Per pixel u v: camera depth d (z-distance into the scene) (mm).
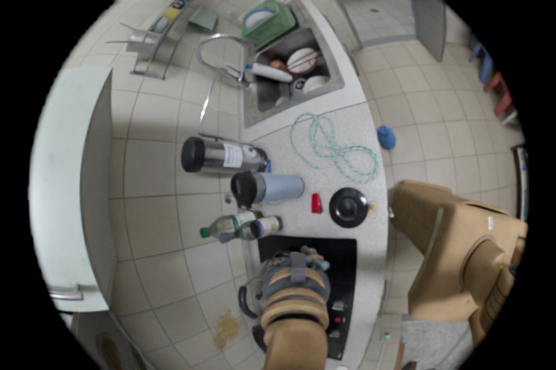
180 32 405
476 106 356
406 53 711
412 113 849
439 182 766
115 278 244
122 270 276
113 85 234
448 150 684
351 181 438
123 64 234
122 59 219
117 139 300
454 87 487
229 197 654
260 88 683
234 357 503
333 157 458
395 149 989
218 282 570
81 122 71
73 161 69
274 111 597
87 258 78
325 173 488
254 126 674
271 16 421
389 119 987
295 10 479
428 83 674
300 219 551
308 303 103
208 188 599
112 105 257
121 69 237
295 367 54
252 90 677
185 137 523
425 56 583
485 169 415
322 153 490
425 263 236
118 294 231
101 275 106
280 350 64
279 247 604
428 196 406
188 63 495
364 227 416
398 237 993
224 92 681
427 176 834
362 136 407
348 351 402
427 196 412
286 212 587
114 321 153
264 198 383
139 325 244
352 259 430
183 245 483
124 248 303
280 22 513
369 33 872
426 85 694
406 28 563
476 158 484
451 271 143
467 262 115
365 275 407
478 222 110
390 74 890
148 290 332
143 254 355
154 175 422
